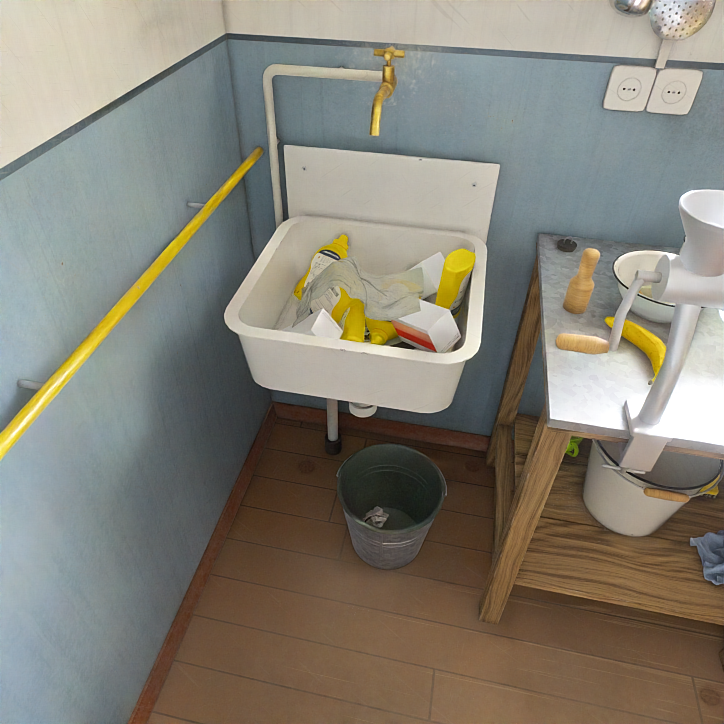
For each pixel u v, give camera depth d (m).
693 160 1.221
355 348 1.046
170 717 1.316
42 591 0.900
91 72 0.839
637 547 1.397
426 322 1.137
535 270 1.375
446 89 1.231
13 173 0.722
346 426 1.980
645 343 1.024
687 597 1.303
